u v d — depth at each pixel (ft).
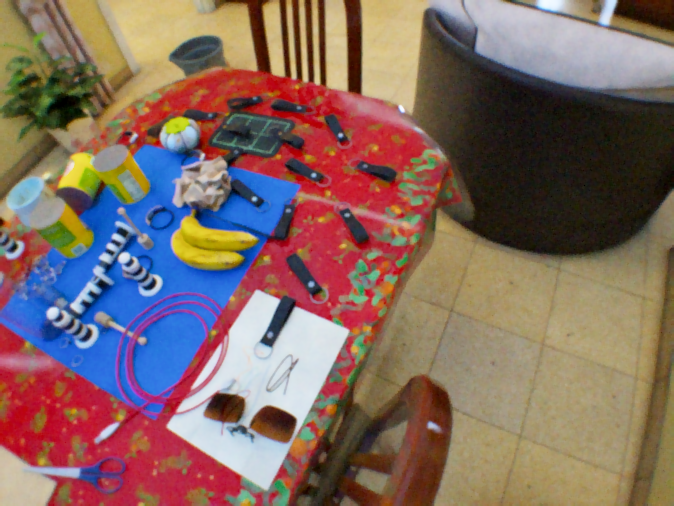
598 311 4.523
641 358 4.161
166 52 8.850
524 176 4.136
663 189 4.118
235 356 2.014
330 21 8.846
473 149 4.342
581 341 4.353
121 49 7.897
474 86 3.826
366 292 2.150
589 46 3.063
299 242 2.377
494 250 5.119
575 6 8.557
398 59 7.716
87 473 1.749
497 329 4.538
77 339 2.072
